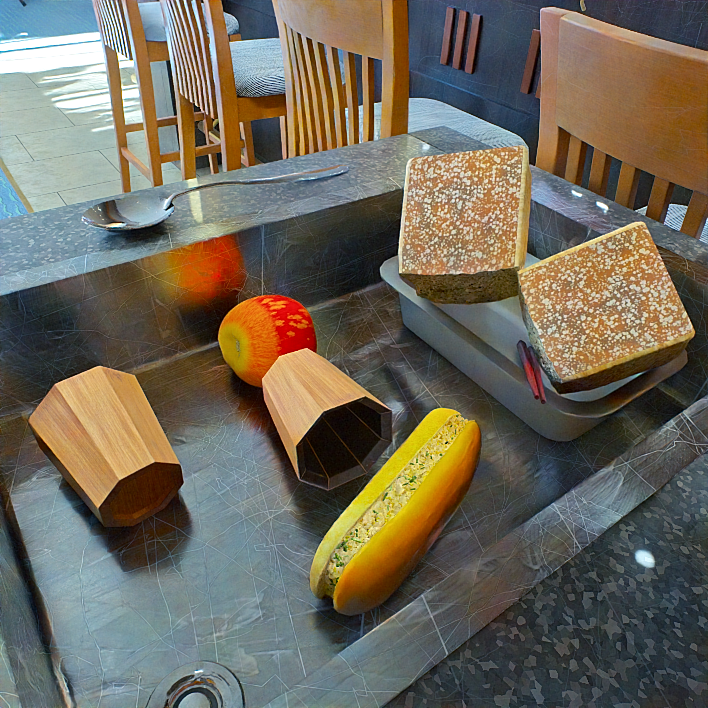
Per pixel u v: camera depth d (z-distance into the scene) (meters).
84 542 0.408
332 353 0.579
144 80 1.908
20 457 0.462
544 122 0.716
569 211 0.594
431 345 0.580
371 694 0.238
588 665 0.253
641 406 0.541
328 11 0.911
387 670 0.245
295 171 0.644
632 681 0.248
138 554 0.403
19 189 2.590
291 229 0.564
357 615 0.377
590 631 0.264
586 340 0.412
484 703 0.239
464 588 0.275
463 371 0.552
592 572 0.287
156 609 0.374
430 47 1.681
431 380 0.555
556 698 0.242
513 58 1.470
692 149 0.546
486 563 0.285
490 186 0.444
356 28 0.892
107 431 0.399
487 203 0.443
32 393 0.497
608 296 0.412
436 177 0.457
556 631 0.263
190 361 0.560
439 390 0.545
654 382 0.468
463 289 0.497
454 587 0.275
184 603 0.378
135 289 0.501
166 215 0.535
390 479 0.390
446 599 0.270
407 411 0.522
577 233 0.583
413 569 0.384
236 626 0.368
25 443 0.473
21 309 0.453
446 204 0.452
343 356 0.576
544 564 0.286
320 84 1.047
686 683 0.249
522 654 0.255
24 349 0.472
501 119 1.550
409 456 0.406
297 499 0.444
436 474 0.395
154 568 0.396
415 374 0.561
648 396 0.552
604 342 0.409
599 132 0.631
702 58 0.500
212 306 0.558
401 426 0.507
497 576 0.280
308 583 0.392
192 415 0.506
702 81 0.507
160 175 2.094
